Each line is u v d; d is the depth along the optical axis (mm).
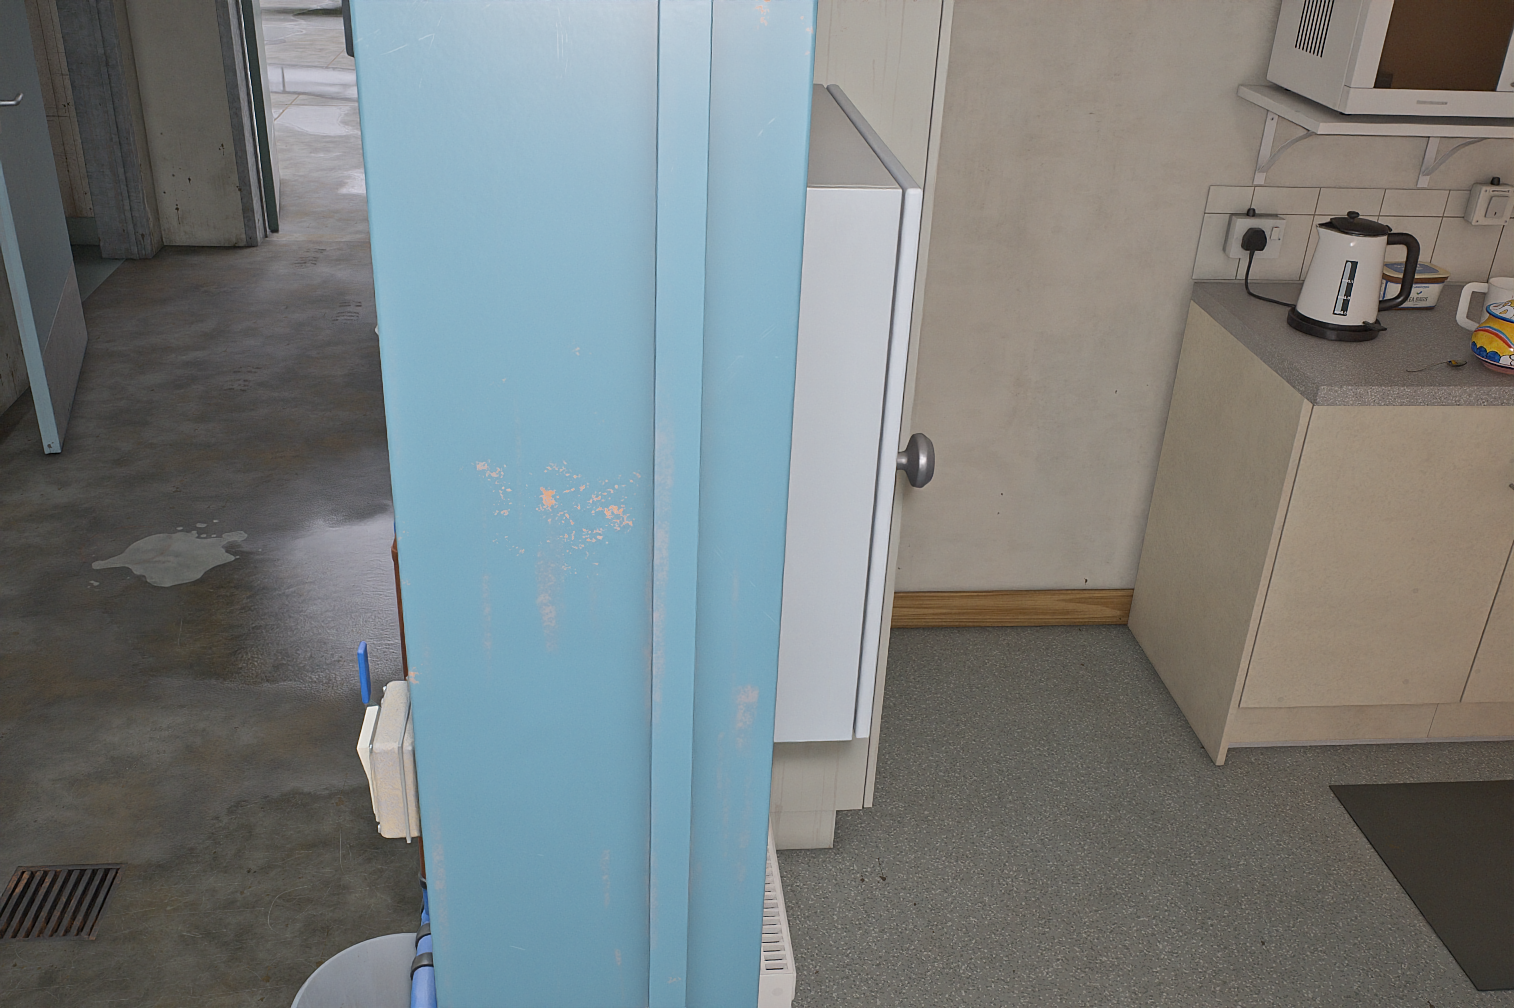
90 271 5698
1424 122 2660
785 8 603
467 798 783
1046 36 2869
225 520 3853
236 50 5751
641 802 797
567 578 724
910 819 2841
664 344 656
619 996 866
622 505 707
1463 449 2729
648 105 616
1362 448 2706
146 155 5831
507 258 642
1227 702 2983
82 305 5336
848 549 836
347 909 2550
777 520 720
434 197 626
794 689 880
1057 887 2680
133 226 5802
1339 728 3114
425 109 608
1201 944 2561
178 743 2963
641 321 662
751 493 711
